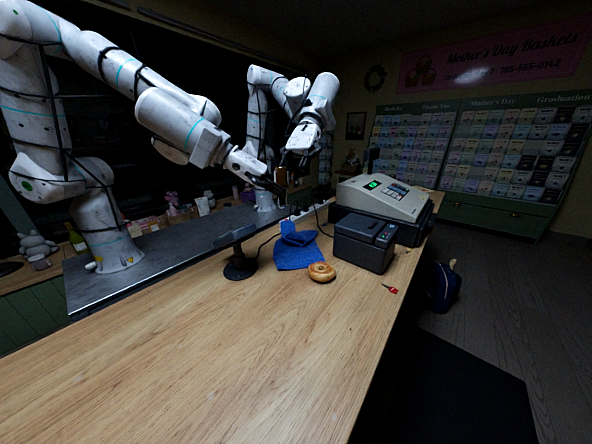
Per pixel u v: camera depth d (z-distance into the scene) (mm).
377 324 483
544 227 2357
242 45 2426
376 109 3410
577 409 1020
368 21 2463
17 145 508
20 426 317
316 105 605
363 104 3571
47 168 547
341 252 711
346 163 3785
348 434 308
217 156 496
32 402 345
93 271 755
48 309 1394
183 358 412
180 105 453
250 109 1009
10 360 409
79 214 655
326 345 436
